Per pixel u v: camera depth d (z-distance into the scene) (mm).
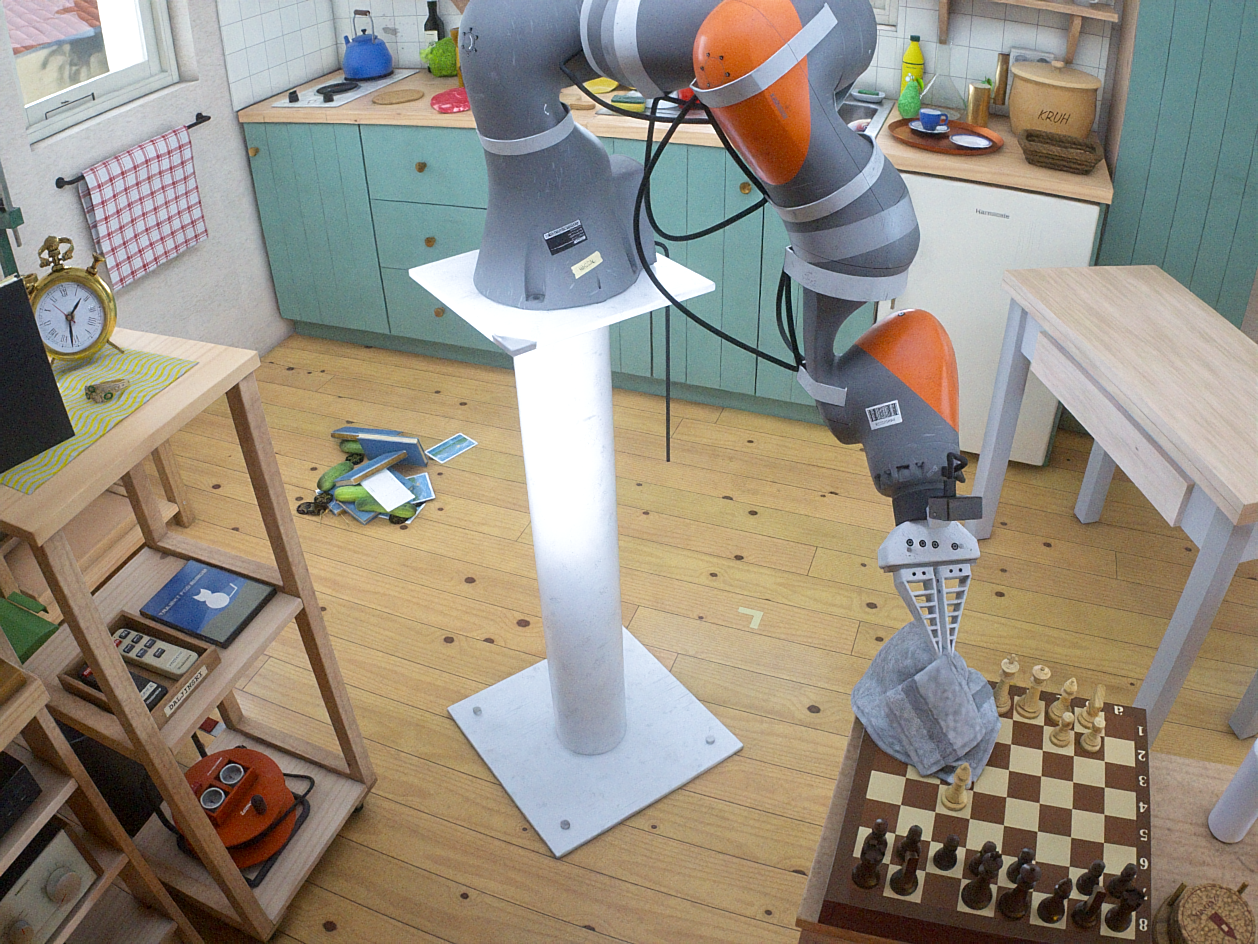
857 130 2663
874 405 1011
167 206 2668
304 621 1485
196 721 1246
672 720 1987
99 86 2490
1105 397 1776
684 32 959
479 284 1332
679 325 2832
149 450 1077
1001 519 2534
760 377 2834
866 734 1037
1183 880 897
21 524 930
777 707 2025
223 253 3057
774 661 2136
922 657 993
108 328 1208
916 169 2307
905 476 994
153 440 1081
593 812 1799
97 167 2382
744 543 2476
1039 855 891
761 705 2031
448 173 2809
